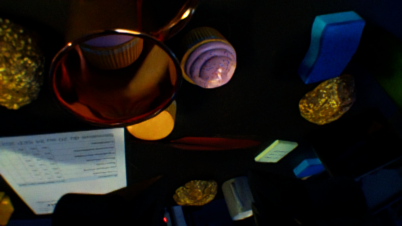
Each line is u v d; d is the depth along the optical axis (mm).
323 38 285
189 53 243
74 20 152
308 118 443
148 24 158
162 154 442
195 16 248
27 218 511
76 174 411
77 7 163
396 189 3489
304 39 315
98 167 412
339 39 293
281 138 529
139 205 104
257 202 130
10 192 407
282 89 389
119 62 202
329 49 302
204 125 407
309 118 442
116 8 152
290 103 428
